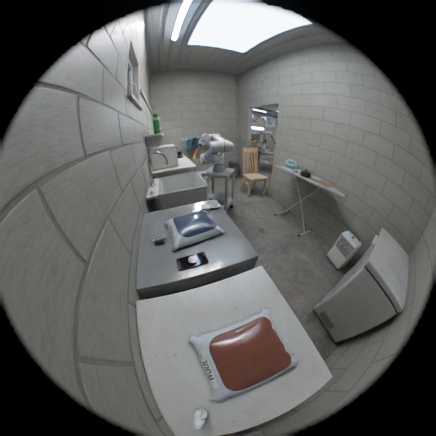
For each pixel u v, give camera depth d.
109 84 0.269
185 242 0.632
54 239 0.133
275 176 2.599
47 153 0.099
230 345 0.264
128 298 0.376
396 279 0.253
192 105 2.564
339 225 1.449
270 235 1.904
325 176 1.508
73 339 0.082
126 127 0.636
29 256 0.062
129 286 0.419
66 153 0.163
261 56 1.116
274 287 0.459
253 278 0.500
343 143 1.031
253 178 2.632
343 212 1.350
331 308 0.727
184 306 0.414
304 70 0.828
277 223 2.130
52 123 0.081
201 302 0.428
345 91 0.544
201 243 0.666
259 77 1.710
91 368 0.068
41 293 0.065
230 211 2.441
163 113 2.476
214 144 1.194
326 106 0.967
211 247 0.643
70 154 0.180
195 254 0.601
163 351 0.276
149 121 1.871
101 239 0.321
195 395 0.158
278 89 1.530
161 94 2.130
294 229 1.991
